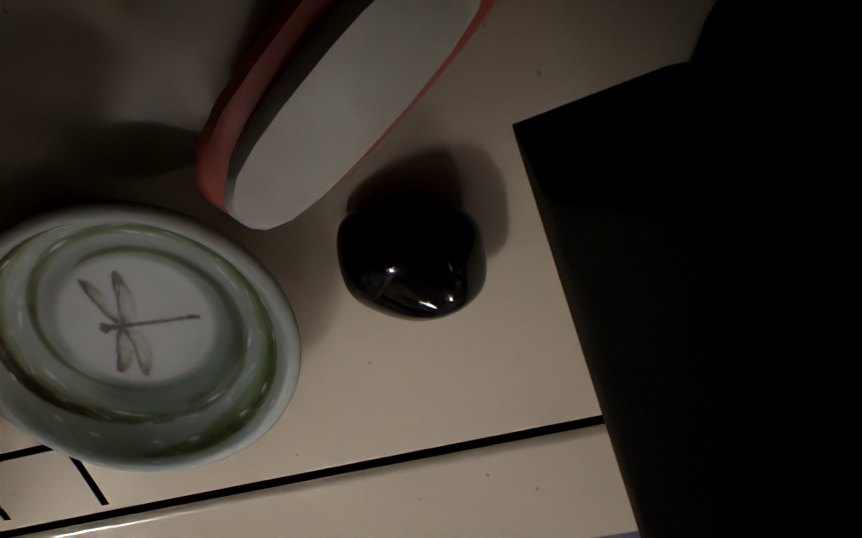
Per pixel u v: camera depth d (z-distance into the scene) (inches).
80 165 10.27
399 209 9.61
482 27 8.92
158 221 9.55
